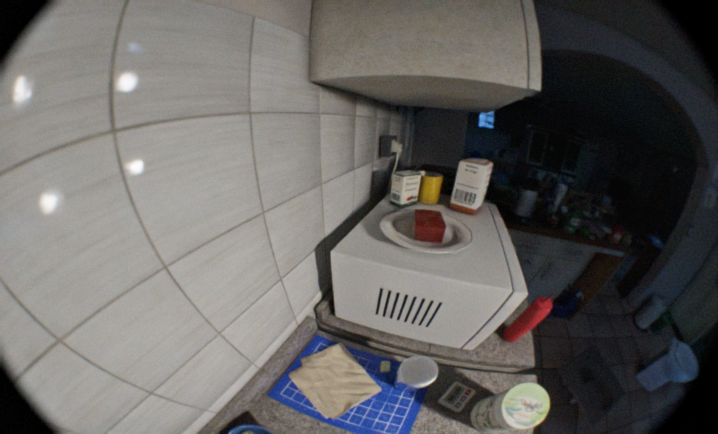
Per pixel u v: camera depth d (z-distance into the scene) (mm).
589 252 874
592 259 1106
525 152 3867
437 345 422
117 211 107
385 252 388
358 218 636
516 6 108
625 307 931
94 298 83
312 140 337
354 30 210
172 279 164
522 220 1024
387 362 384
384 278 367
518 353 353
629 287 1031
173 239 163
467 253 381
